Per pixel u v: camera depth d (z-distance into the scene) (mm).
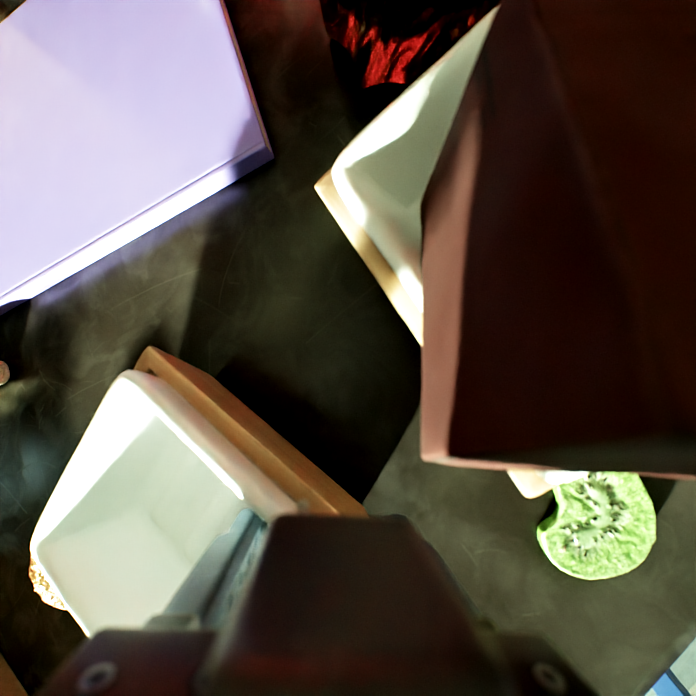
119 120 159
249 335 148
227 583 67
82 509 116
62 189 167
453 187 65
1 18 200
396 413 130
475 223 52
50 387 177
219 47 146
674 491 106
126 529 126
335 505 101
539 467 52
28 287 173
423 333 73
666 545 106
